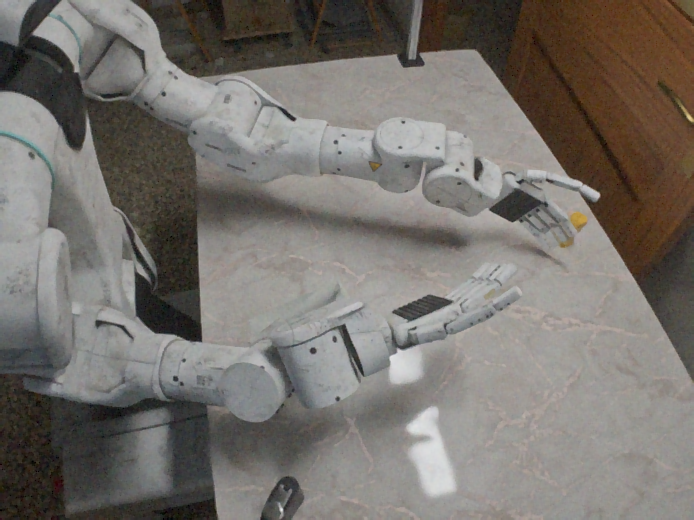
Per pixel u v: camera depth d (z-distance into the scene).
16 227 0.342
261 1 2.415
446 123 1.057
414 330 0.516
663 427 0.647
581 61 1.057
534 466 0.619
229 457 0.621
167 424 1.015
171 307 0.901
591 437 0.642
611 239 1.006
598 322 0.758
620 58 0.903
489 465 0.621
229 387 0.532
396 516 0.581
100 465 0.936
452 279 0.805
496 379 0.698
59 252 0.354
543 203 0.757
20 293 0.326
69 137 0.453
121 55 0.615
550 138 1.276
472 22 2.890
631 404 0.671
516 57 1.424
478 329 0.748
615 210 0.995
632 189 0.917
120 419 1.003
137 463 0.945
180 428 0.997
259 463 0.618
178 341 0.587
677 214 0.781
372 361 0.522
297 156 0.719
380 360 0.525
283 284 0.792
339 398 0.511
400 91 1.127
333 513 0.582
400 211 0.894
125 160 2.052
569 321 0.759
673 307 1.049
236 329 0.740
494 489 0.601
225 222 0.870
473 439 0.643
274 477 0.608
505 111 1.094
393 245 0.846
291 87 1.129
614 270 0.822
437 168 0.690
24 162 0.356
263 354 0.546
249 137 0.717
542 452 0.631
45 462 1.265
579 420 0.658
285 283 0.793
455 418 0.662
